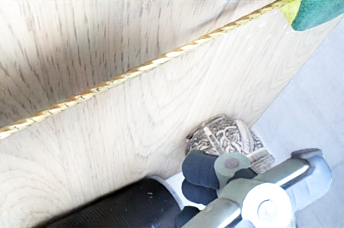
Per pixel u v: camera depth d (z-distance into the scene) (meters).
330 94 0.455
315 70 0.460
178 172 0.624
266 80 0.438
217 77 0.343
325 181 0.109
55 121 0.252
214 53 0.295
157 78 0.279
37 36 0.173
